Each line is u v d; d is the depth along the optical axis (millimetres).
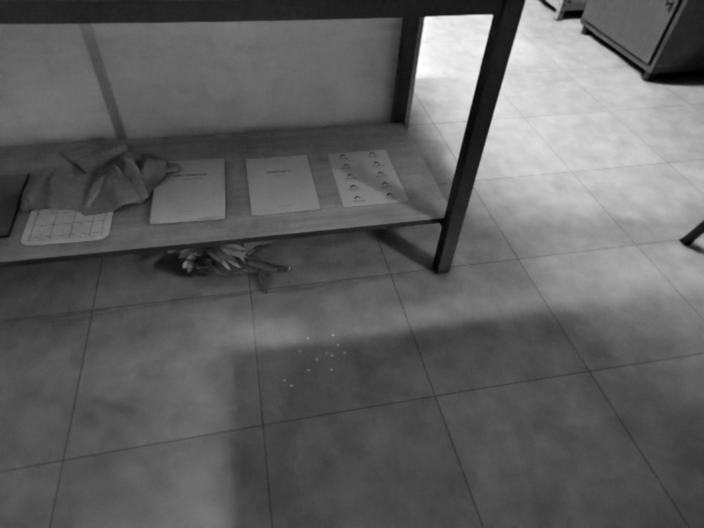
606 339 1483
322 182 1621
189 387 1305
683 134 2345
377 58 1798
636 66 2855
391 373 1363
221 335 1424
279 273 1604
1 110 1667
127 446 1190
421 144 2185
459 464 1197
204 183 1562
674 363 1435
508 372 1385
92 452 1176
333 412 1274
